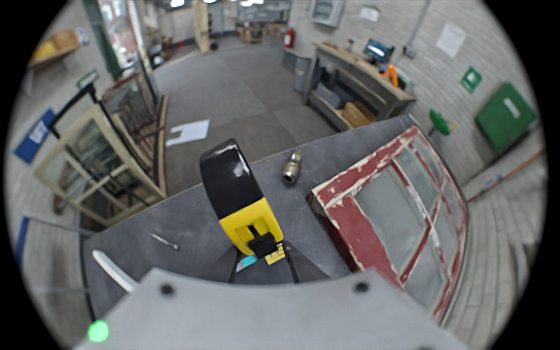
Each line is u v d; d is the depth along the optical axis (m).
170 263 0.216
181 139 1.479
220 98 1.913
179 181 1.234
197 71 2.528
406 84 0.769
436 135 0.845
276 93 2.069
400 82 0.805
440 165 0.425
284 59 2.583
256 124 1.668
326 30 1.369
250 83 2.194
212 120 1.659
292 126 1.707
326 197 0.274
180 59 3.318
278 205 0.304
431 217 0.281
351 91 1.692
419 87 0.805
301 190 0.325
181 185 1.218
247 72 2.456
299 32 1.795
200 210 0.281
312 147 0.390
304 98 1.902
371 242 0.235
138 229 0.232
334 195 0.277
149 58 2.554
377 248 0.228
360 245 0.232
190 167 1.318
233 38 5.139
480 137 0.342
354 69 1.018
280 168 0.347
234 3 3.952
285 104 1.930
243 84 2.164
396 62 0.847
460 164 0.635
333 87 1.776
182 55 3.646
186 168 1.308
